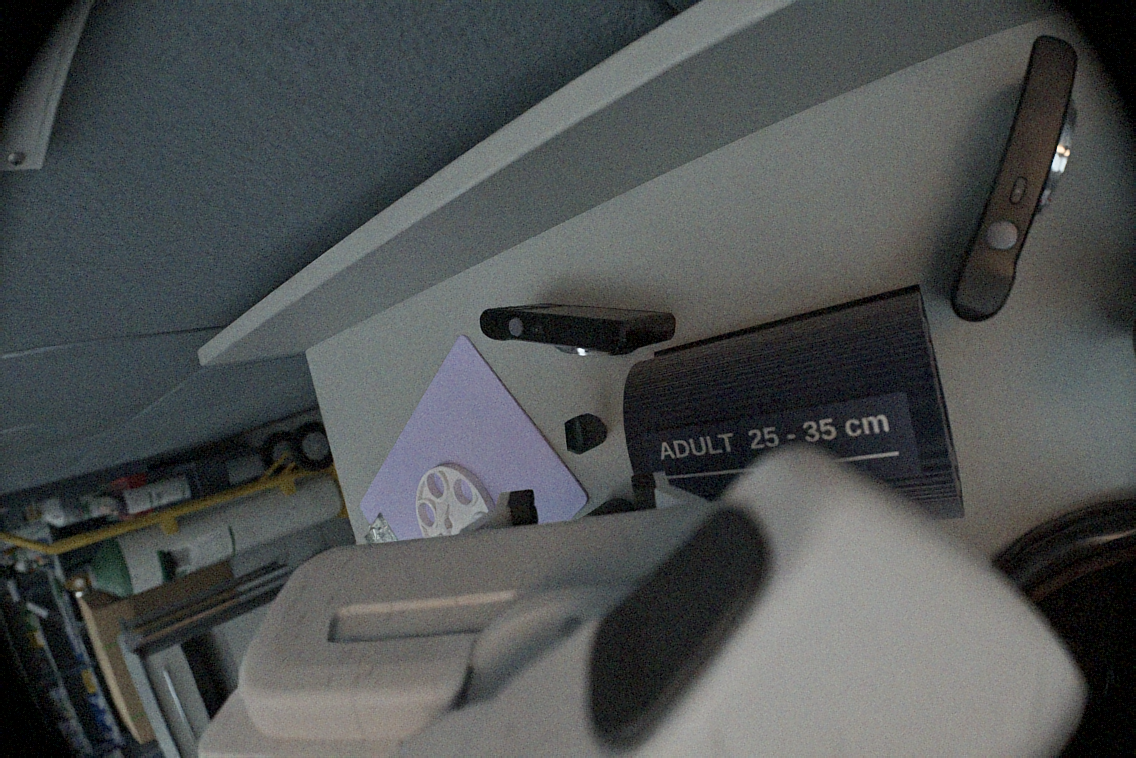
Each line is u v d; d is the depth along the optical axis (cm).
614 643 7.0
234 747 12.3
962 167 20.2
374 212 30.1
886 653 5.5
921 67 20.3
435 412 41.9
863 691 5.4
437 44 17.0
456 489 41.1
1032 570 19.1
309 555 254.0
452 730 8.1
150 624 290.2
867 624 5.4
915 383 18.2
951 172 20.4
